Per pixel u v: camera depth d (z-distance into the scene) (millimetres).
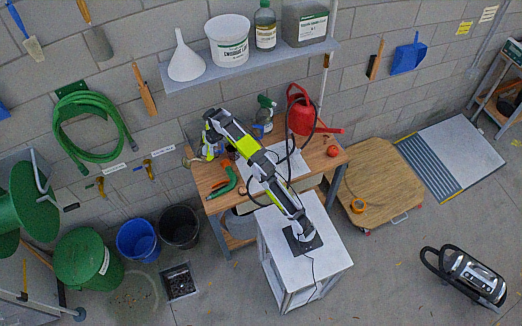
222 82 1454
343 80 1805
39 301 1436
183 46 1080
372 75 1762
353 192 2220
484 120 2821
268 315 1869
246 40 1130
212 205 1450
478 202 2278
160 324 1830
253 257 2101
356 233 2181
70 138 1303
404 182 2256
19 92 1007
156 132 1526
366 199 2183
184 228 2228
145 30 1079
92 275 1599
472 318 1756
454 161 2466
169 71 1142
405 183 2250
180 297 1938
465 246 2068
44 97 1083
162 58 1211
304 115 1550
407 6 1499
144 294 1944
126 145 1502
